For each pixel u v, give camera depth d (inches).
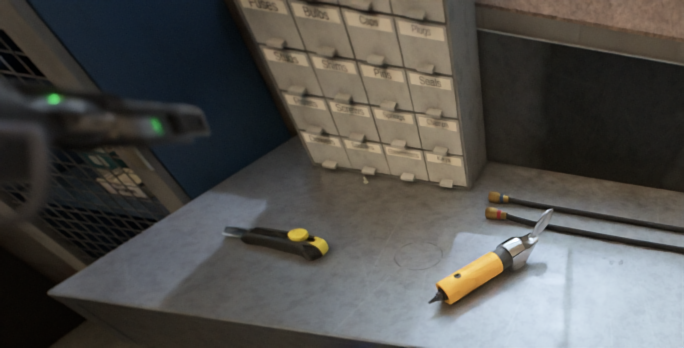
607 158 33.16
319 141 28.52
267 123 32.24
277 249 22.83
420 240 25.46
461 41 23.94
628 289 24.65
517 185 32.23
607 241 28.14
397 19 21.81
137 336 21.75
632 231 29.51
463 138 27.17
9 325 49.48
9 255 48.55
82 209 33.65
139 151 23.27
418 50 22.97
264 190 27.16
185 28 24.86
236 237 23.40
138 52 22.53
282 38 23.22
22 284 50.10
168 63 24.18
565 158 33.57
